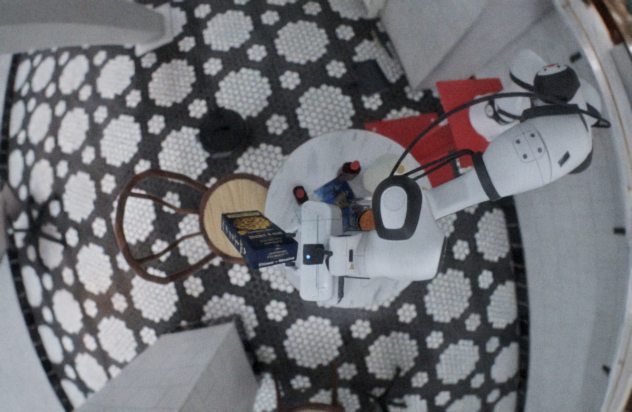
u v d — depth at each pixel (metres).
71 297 1.598
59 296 1.597
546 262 1.265
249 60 1.673
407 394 1.577
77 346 1.579
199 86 1.665
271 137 1.649
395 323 1.601
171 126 1.653
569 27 0.568
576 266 1.006
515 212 1.499
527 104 0.647
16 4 0.326
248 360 1.449
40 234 1.484
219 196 1.175
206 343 1.216
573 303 1.026
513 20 0.857
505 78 1.255
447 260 1.619
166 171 0.860
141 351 1.586
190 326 1.529
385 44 1.609
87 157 1.644
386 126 1.642
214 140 1.461
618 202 0.676
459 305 1.605
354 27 1.686
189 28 1.686
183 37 1.683
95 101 1.663
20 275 1.569
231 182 1.178
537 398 1.274
